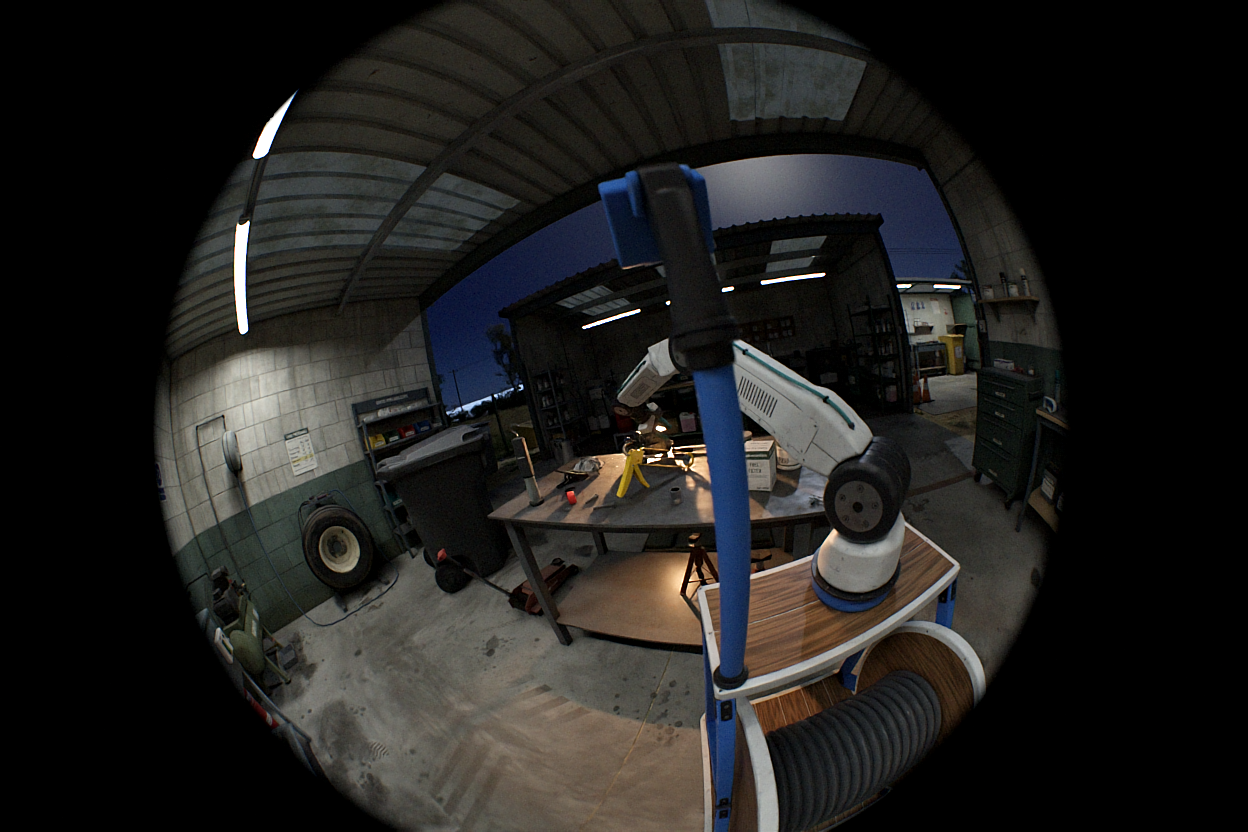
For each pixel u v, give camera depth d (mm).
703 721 560
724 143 1335
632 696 841
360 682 704
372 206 1042
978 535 550
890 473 244
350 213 970
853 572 280
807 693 501
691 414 4422
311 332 1666
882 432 2519
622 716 743
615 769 483
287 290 1096
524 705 821
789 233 2857
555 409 5907
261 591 732
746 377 453
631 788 386
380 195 1012
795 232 2814
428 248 2031
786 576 426
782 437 410
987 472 709
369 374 2370
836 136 878
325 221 834
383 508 2326
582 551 2132
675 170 158
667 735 613
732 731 224
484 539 1948
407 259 2006
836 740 142
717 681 268
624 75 685
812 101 607
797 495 678
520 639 1271
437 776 311
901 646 242
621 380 6412
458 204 1566
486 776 396
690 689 814
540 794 351
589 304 5418
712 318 179
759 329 5992
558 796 349
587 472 1285
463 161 1106
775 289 5576
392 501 2267
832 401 334
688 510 790
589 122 1080
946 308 3393
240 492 826
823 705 418
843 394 4832
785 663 255
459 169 1191
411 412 2800
